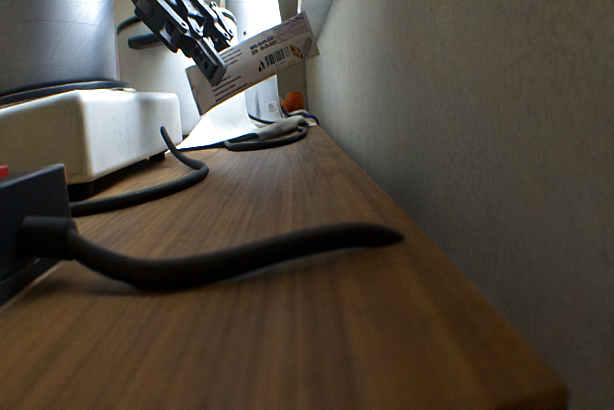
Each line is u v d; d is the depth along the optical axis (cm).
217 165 35.1
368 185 21.0
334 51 80.7
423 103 26.7
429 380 6.3
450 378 6.3
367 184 21.3
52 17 29.9
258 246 11.2
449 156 22.5
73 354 7.9
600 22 9.1
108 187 30.9
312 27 107.1
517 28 13.8
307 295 9.9
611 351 9.4
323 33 104.0
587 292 10.6
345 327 8.3
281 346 7.9
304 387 6.6
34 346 8.2
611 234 9.4
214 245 14.3
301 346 7.8
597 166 9.9
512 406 5.4
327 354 7.5
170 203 22.0
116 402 6.4
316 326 8.5
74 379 7.0
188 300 10.2
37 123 25.0
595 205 10.1
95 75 34.3
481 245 18.8
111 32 37.1
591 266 10.4
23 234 11.5
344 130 73.6
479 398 5.7
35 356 7.8
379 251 12.1
